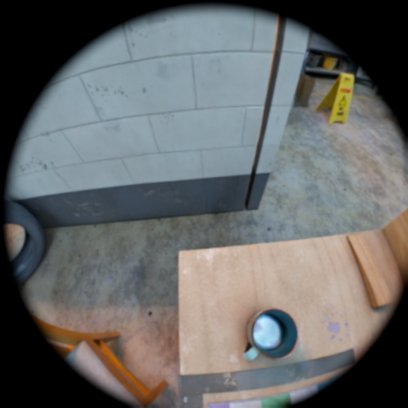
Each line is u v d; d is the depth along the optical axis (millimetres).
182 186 1231
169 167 1078
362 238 481
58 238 1479
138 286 1260
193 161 1055
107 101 718
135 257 1376
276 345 358
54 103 673
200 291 435
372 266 427
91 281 1281
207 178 1185
